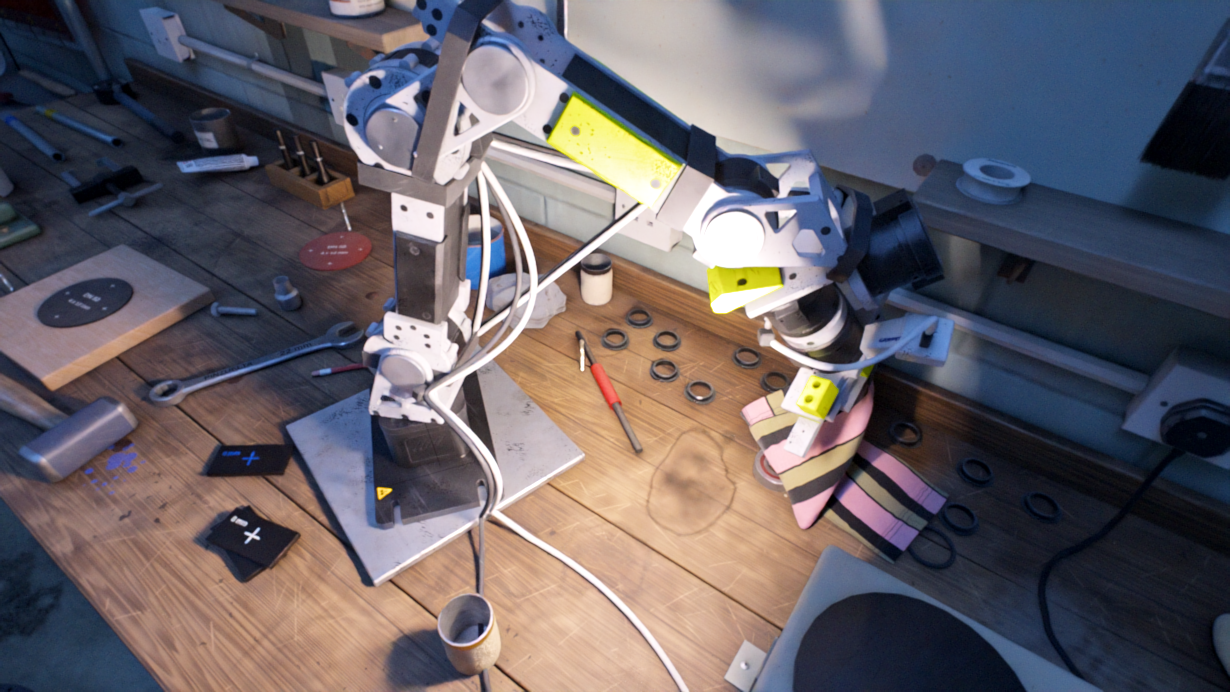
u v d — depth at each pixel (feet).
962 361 2.286
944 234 2.071
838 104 1.974
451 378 1.876
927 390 2.370
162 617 1.838
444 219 1.553
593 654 1.787
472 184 3.354
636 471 2.264
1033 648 1.825
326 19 2.715
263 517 2.092
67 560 1.964
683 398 2.540
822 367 1.601
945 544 2.072
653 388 2.578
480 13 1.210
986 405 2.328
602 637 1.823
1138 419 1.930
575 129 1.299
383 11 2.791
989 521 2.141
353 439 2.301
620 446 2.348
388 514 2.032
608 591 1.901
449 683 1.721
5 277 3.043
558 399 2.520
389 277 3.109
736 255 1.427
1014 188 1.666
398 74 1.293
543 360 2.687
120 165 3.926
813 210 1.335
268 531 2.010
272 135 4.186
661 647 1.806
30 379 2.540
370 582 1.932
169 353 2.672
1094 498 2.220
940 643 1.551
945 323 1.592
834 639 1.552
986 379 2.271
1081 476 2.197
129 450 2.286
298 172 3.683
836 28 1.857
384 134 1.354
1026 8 1.581
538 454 2.267
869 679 1.484
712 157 1.411
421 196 1.478
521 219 3.227
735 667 1.758
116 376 2.563
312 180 3.618
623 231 2.746
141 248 3.243
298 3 2.884
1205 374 1.758
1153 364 1.925
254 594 1.896
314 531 2.058
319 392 2.522
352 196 3.686
